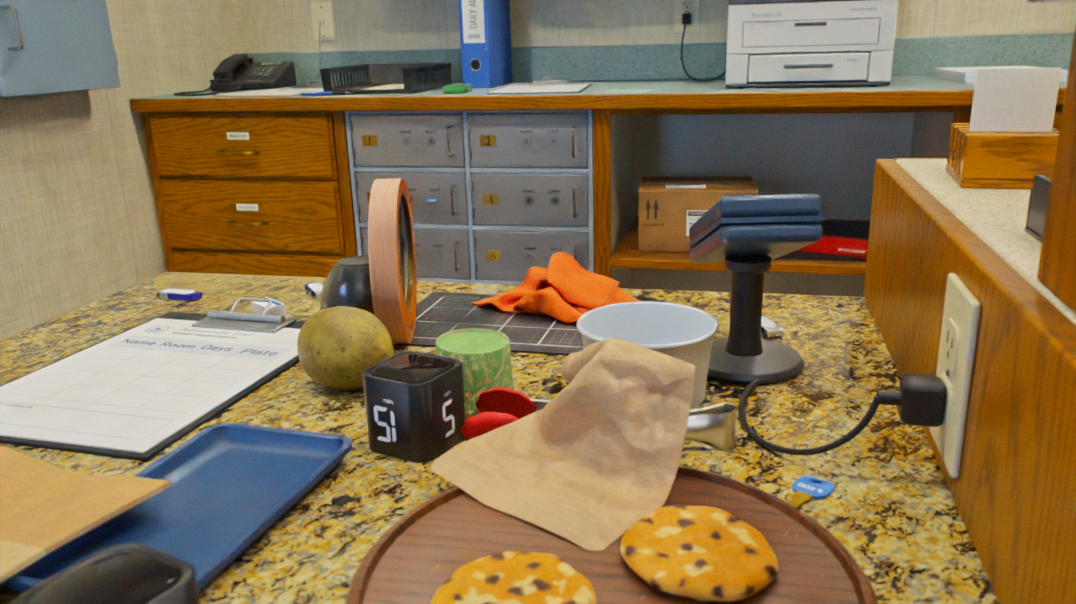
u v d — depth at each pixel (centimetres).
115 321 97.3
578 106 205.1
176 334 90.9
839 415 69.1
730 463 61.9
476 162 219.1
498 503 54.3
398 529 51.6
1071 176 44.3
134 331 92.2
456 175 221.2
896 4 196.6
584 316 74.4
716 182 227.8
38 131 201.2
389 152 223.2
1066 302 44.2
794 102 194.7
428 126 218.9
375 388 63.0
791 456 62.7
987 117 77.5
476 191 221.4
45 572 50.8
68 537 50.3
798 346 84.2
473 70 236.6
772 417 69.1
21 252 197.8
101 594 38.7
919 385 56.1
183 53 251.3
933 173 84.6
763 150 255.6
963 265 56.1
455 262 224.8
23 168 197.4
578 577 44.7
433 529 52.0
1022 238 58.5
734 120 254.8
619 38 256.1
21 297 198.3
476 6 231.4
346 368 72.9
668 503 54.2
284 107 220.9
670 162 262.4
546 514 52.1
